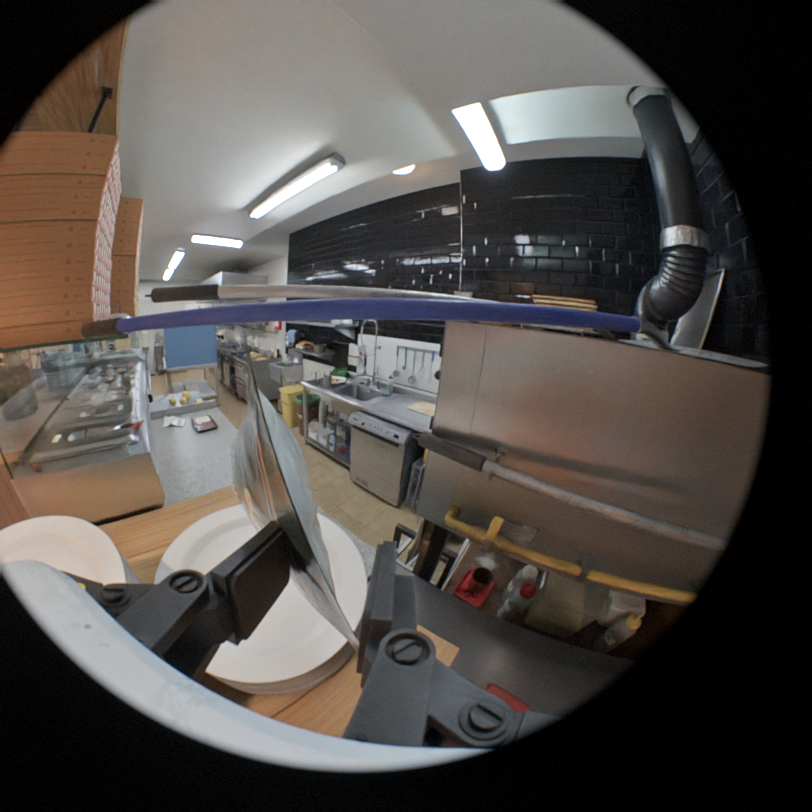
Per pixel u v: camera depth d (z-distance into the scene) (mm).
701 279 271
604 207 991
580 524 286
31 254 218
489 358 409
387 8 207
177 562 228
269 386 4225
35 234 213
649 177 640
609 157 834
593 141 788
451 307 255
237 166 1193
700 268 260
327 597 64
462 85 434
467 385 444
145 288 5193
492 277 1690
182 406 1784
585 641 260
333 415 3318
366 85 619
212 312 278
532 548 348
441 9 187
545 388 343
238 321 282
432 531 568
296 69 519
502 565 687
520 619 438
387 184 2118
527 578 486
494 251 1641
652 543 173
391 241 2513
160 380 5129
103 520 334
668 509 166
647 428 217
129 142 668
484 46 268
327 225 3174
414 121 823
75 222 283
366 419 2094
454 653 199
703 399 143
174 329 3297
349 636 57
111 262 548
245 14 238
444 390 479
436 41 290
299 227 3527
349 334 2977
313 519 99
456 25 225
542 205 1306
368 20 247
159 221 1825
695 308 432
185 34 241
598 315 238
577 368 303
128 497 392
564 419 321
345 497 2149
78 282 325
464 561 743
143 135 665
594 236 1099
